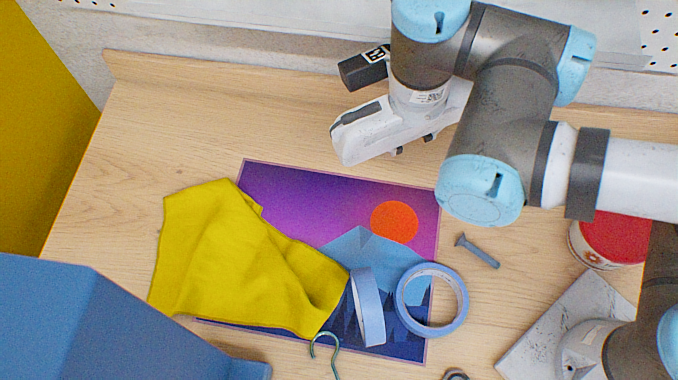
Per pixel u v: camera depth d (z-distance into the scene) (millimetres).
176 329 387
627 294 655
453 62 398
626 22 512
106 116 787
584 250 647
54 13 723
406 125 527
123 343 301
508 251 682
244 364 580
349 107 792
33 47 758
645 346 450
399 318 638
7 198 745
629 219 630
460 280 639
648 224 626
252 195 722
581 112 717
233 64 756
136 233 697
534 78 354
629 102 711
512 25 377
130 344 310
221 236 675
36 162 798
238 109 792
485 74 371
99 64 821
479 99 358
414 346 626
